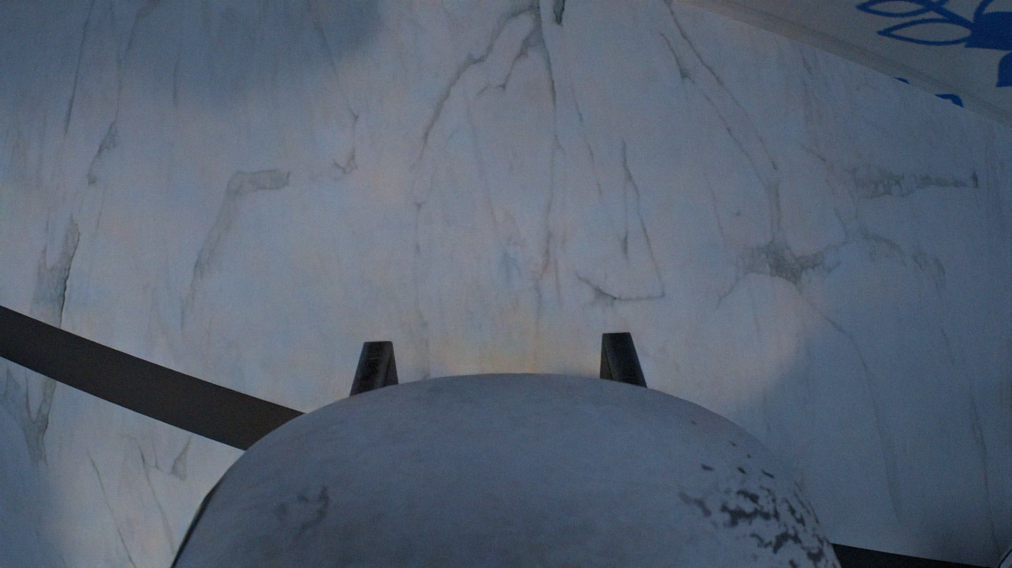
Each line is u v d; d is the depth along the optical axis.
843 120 0.234
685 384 0.218
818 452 0.216
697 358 0.220
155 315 0.216
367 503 0.052
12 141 0.224
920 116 0.235
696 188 0.228
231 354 0.215
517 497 0.051
